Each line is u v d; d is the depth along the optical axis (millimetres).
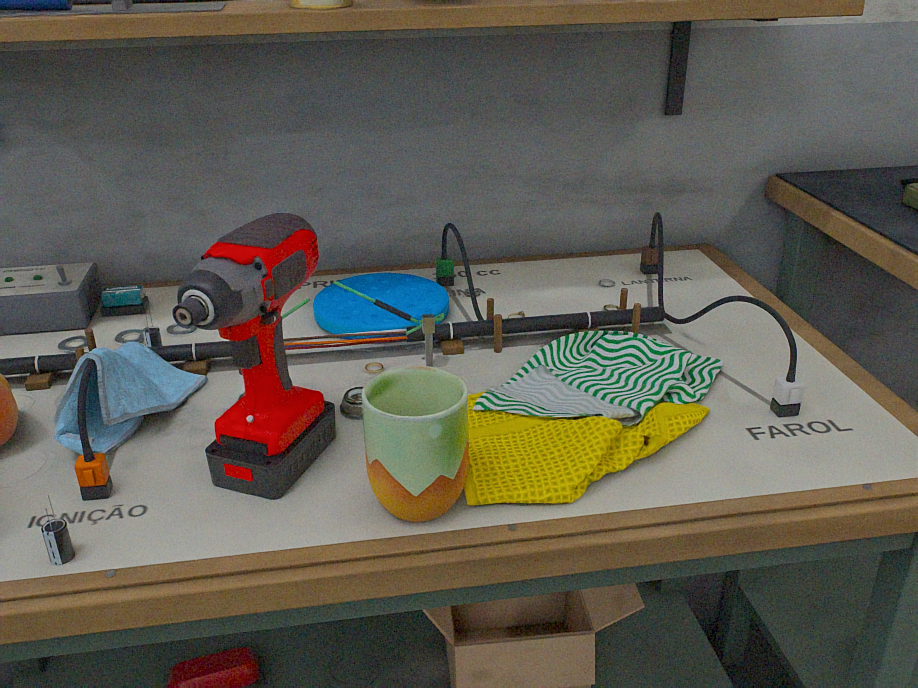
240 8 827
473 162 1159
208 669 1252
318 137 1110
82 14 789
